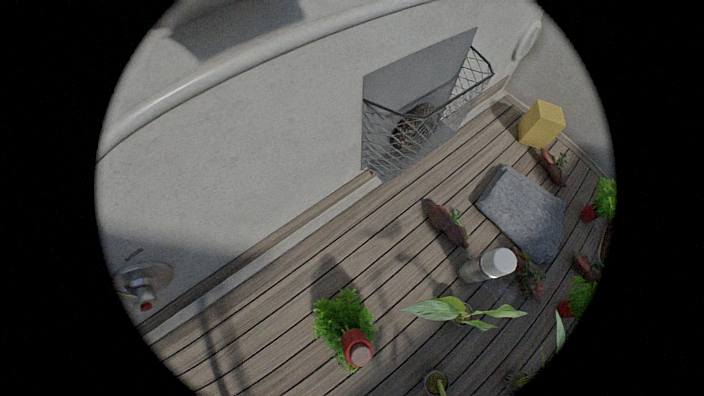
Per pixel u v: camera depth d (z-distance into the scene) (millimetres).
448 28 367
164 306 425
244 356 453
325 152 412
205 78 191
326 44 253
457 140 730
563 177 615
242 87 228
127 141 183
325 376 438
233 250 452
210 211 329
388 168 555
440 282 527
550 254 520
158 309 417
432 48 377
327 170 463
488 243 569
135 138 187
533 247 539
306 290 522
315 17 220
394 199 631
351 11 236
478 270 441
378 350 462
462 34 400
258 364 446
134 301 281
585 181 655
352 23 245
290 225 529
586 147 704
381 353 459
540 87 741
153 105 175
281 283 529
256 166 326
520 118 782
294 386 428
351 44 275
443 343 465
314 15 218
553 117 618
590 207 556
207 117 226
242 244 459
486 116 783
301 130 332
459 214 608
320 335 441
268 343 468
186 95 189
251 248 490
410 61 368
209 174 280
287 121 303
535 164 686
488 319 484
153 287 327
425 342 468
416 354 457
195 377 421
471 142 726
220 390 413
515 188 612
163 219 278
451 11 337
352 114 382
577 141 725
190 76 185
